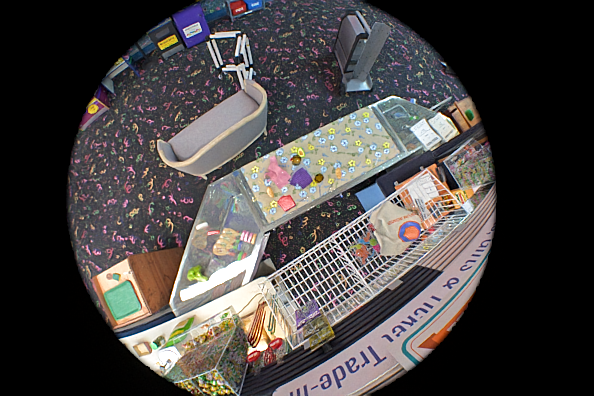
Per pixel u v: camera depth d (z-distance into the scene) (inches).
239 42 85.49
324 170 68.17
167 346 47.85
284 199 65.35
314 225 102.71
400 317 17.96
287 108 113.79
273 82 116.92
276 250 100.89
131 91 118.58
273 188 67.35
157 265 73.04
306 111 113.33
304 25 125.25
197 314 59.59
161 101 116.30
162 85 118.41
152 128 113.23
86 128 115.28
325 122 112.06
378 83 116.44
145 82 119.39
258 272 99.22
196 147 88.48
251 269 63.14
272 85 116.56
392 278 25.67
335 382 14.77
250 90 91.63
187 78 118.75
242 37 88.45
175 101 115.99
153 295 62.39
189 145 88.75
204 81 117.99
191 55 122.08
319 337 20.48
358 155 68.92
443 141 68.82
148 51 123.49
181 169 83.20
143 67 121.15
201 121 91.02
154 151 110.69
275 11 128.39
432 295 17.67
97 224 103.99
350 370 15.27
